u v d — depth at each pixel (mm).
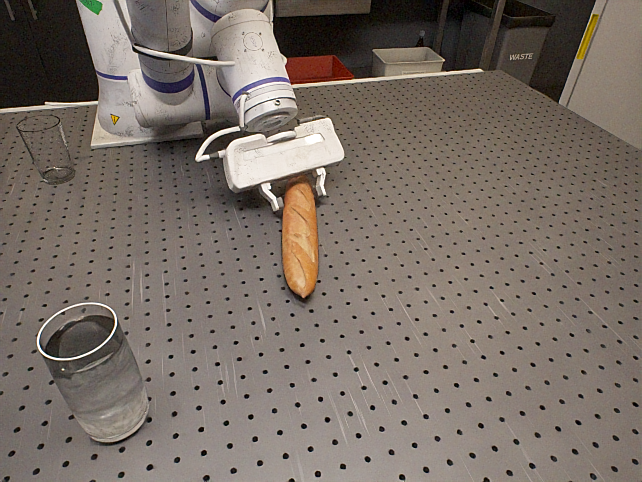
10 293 603
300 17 2644
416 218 756
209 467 435
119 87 891
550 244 712
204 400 489
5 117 1015
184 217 743
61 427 462
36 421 466
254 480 427
